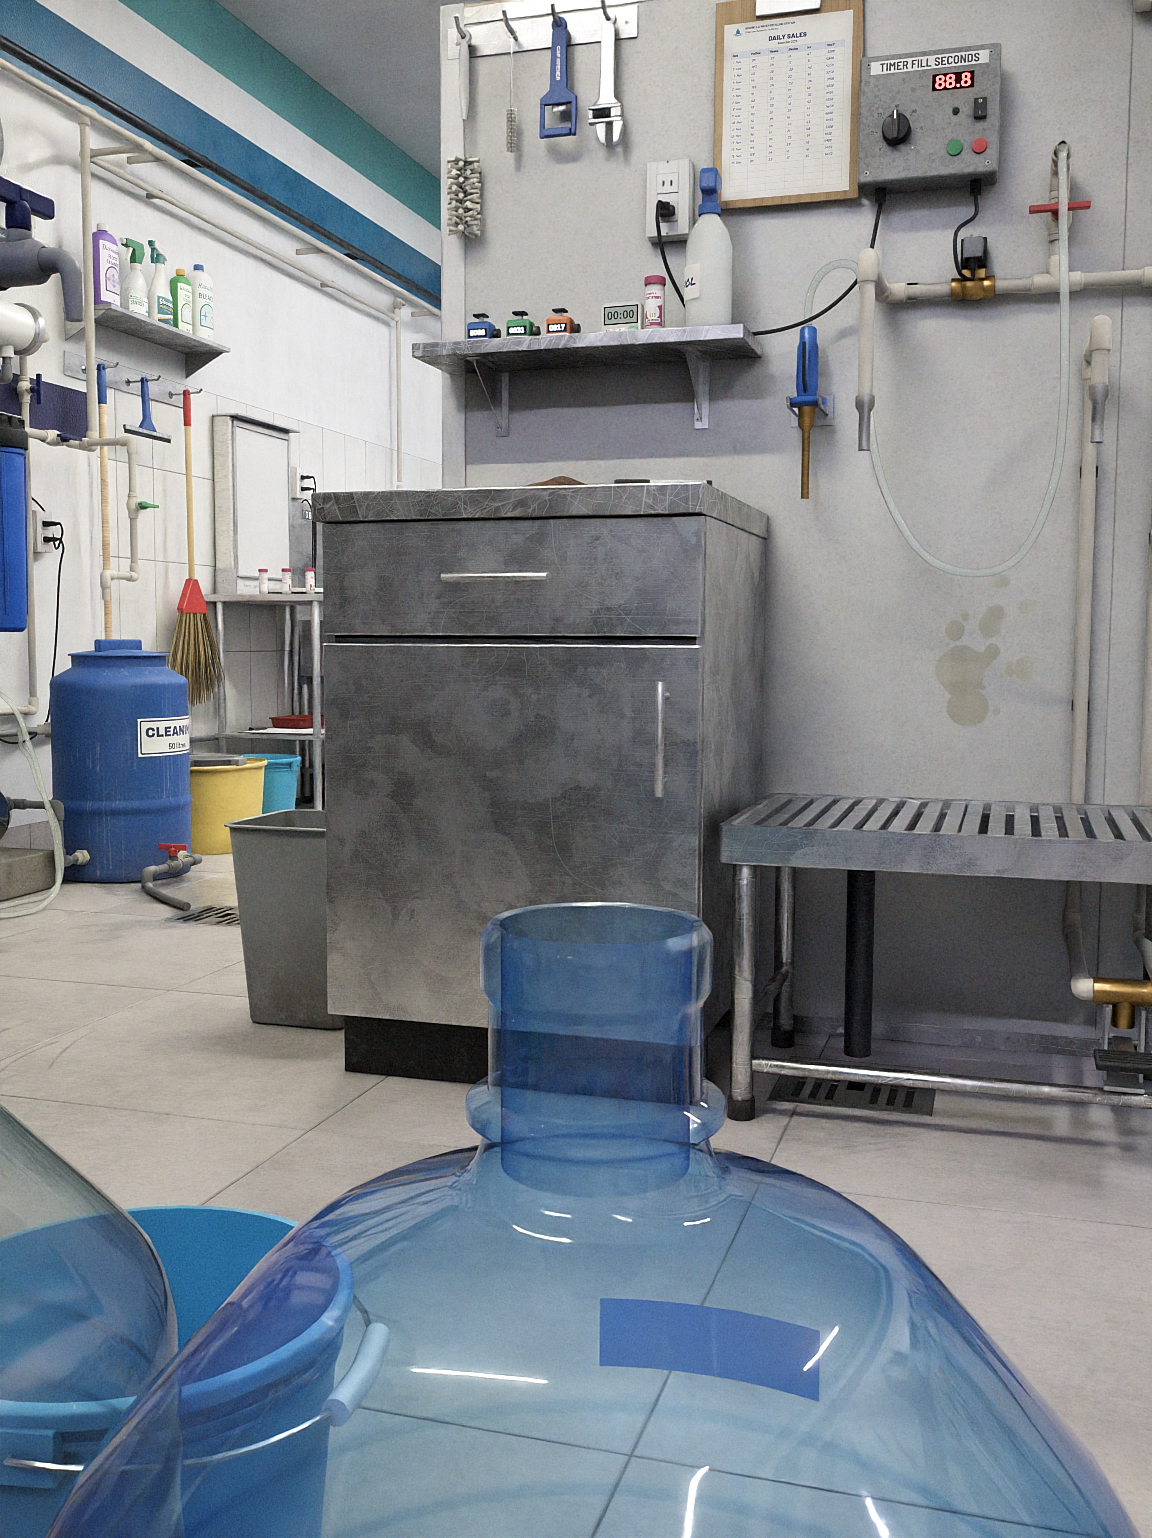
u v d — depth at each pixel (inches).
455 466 96.39
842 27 86.22
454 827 78.31
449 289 95.45
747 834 73.76
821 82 86.77
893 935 90.58
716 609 76.58
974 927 89.07
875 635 89.33
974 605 87.43
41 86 143.77
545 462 94.65
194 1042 90.08
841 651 90.02
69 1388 37.66
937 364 86.87
